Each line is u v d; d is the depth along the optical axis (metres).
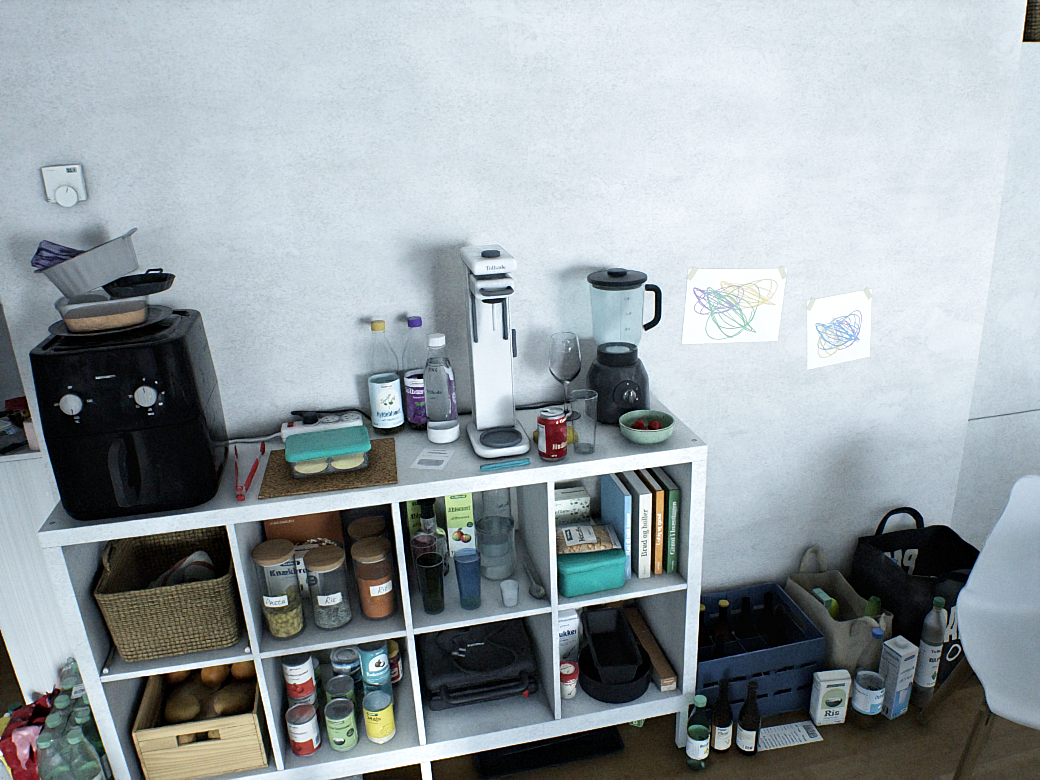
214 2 1.693
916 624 2.281
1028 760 2.092
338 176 1.871
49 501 2.069
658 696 2.124
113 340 1.571
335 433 1.851
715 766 2.146
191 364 1.605
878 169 2.169
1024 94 2.247
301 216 1.882
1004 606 1.950
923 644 2.245
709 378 2.269
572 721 2.071
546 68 1.893
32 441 2.017
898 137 2.151
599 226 2.051
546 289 2.076
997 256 2.409
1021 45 2.140
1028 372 2.587
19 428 2.069
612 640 2.248
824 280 2.246
